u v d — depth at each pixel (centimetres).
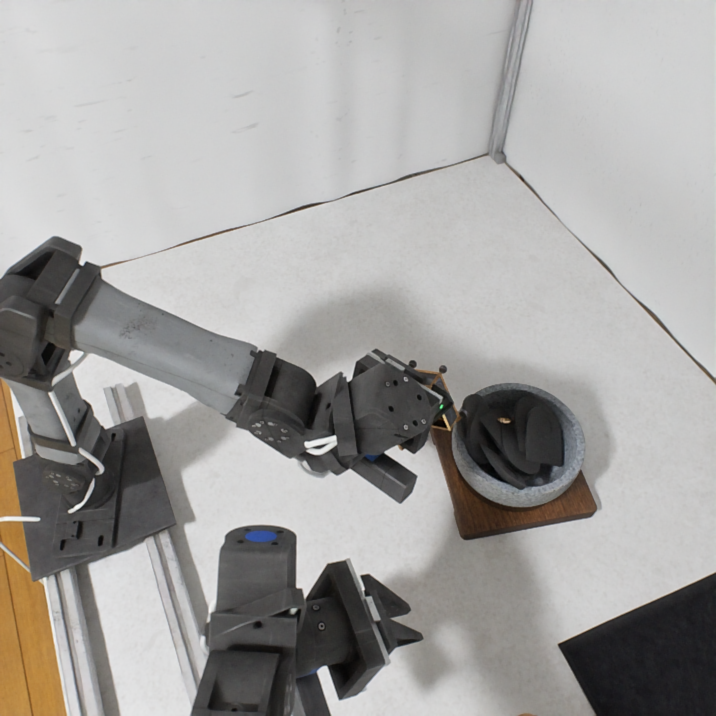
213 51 102.0
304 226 129.5
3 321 53.5
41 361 61.0
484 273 122.0
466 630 84.2
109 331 55.8
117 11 92.2
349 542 91.1
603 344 112.1
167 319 58.6
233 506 94.2
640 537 91.7
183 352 57.8
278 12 102.0
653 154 104.1
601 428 102.2
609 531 92.2
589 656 82.0
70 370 63.3
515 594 86.9
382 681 80.5
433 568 88.9
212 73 104.6
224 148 115.4
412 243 126.8
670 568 89.1
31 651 156.5
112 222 116.4
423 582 87.8
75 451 74.4
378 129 126.5
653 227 108.5
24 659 155.5
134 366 58.4
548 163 129.1
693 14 89.2
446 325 114.5
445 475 95.3
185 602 83.1
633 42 99.5
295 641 50.9
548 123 125.3
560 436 93.2
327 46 108.9
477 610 85.7
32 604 163.1
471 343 112.1
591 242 124.9
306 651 55.2
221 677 46.2
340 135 123.3
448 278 121.2
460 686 80.2
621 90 105.0
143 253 124.0
